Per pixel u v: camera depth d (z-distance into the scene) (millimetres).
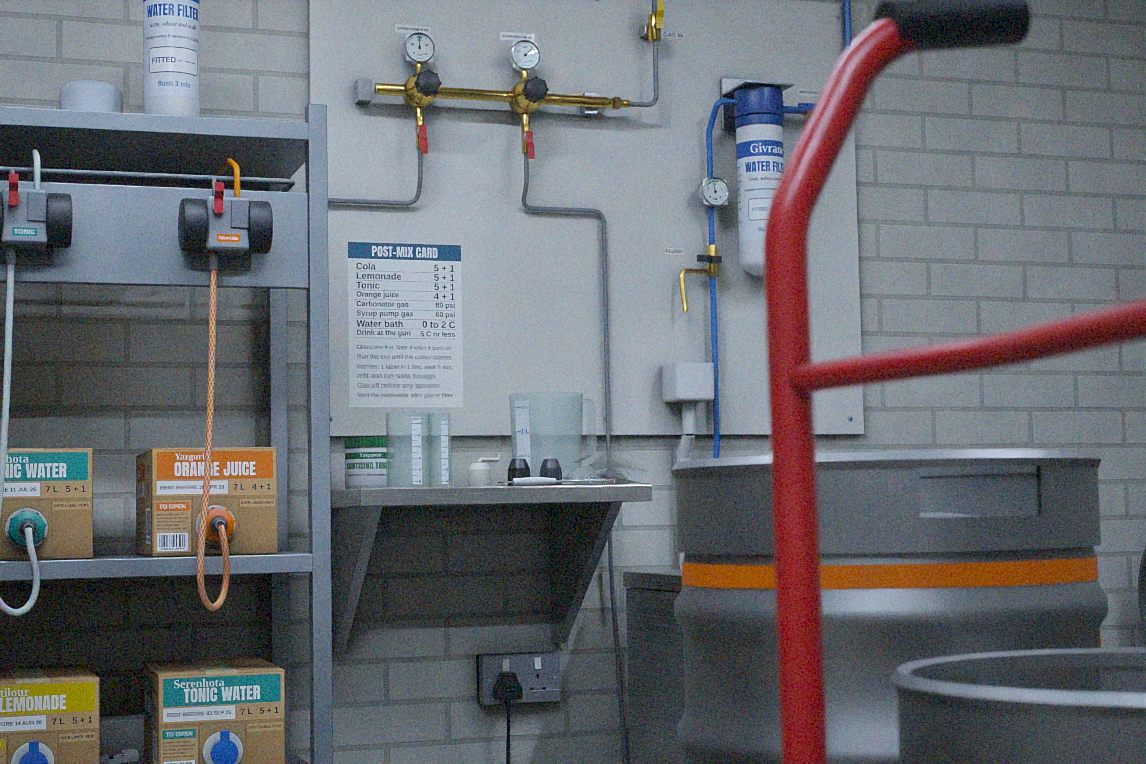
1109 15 3802
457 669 3230
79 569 2628
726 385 3426
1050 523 1535
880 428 3547
